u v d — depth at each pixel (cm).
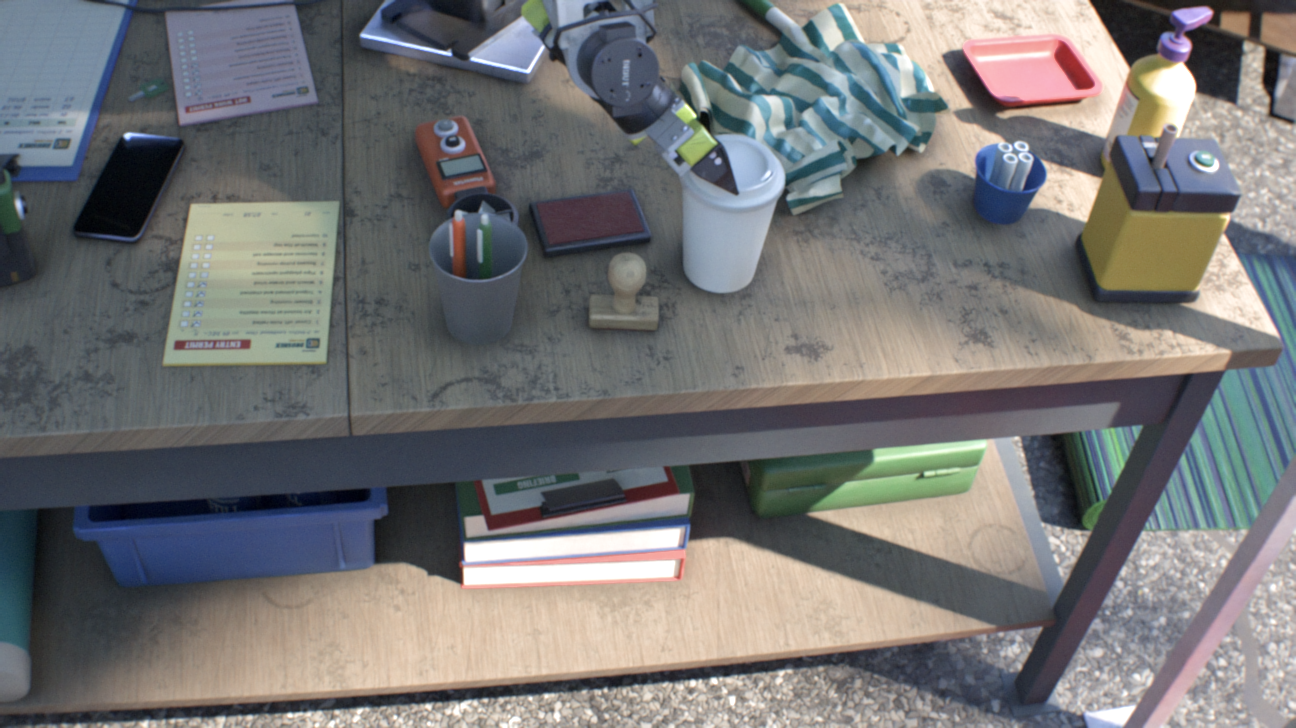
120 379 131.4
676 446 147.1
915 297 144.6
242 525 172.7
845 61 160.7
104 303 137.3
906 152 159.0
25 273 137.5
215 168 150.5
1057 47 172.1
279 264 141.7
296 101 157.8
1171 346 142.6
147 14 167.5
